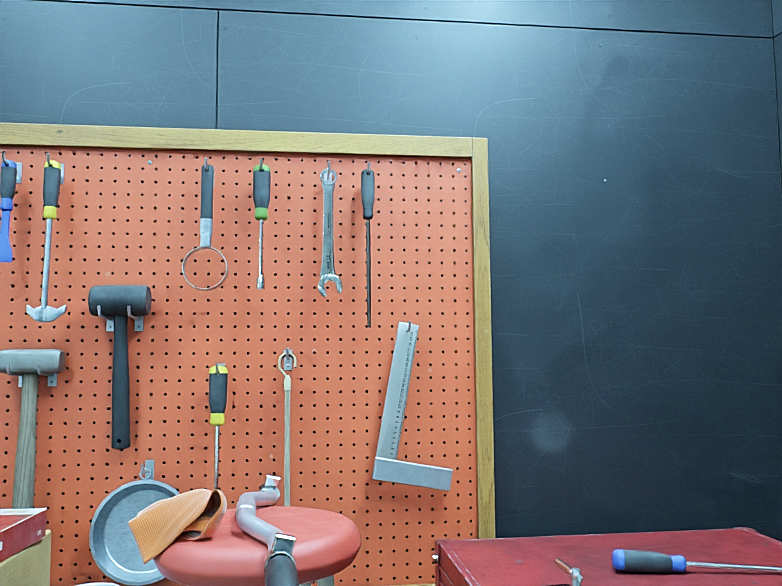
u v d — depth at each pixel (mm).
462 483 1409
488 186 1495
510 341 1471
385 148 1438
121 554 1288
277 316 1393
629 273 1516
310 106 1463
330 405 1391
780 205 1575
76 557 1309
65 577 1304
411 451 1402
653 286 1521
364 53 1487
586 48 1550
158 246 1377
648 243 1528
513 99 1519
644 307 1514
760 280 1553
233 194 1404
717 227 1551
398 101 1487
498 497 1439
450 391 1423
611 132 1540
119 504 1310
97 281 1357
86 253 1359
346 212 1429
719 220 1553
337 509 1375
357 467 1387
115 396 1307
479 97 1510
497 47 1525
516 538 1333
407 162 1454
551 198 1510
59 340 1339
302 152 1419
